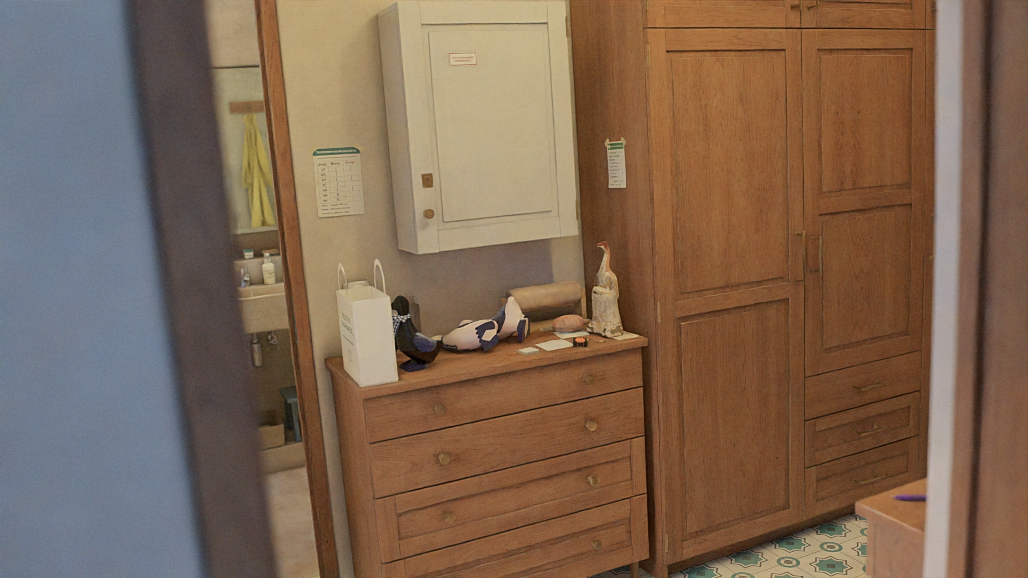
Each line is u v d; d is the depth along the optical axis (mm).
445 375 2397
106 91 519
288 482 3948
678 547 2805
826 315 2945
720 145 2657
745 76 2662
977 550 1005
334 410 2729
